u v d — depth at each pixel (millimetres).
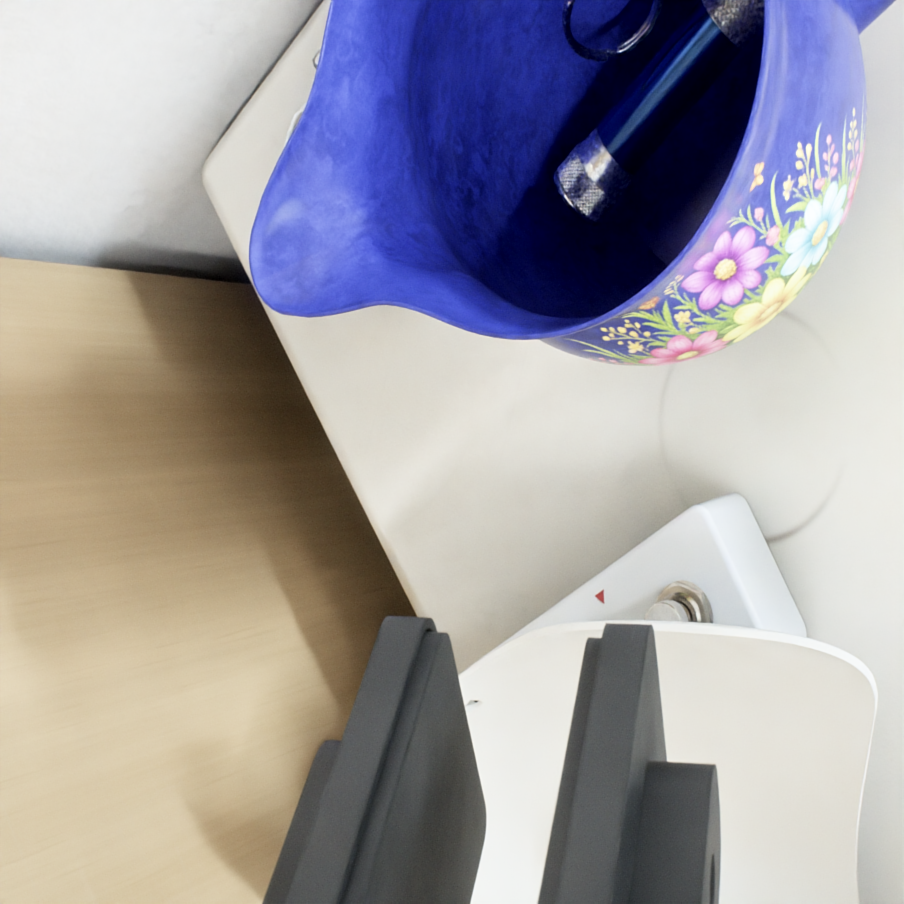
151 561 385
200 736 361
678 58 298
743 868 314
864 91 263
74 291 427
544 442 364
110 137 417
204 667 378
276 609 419
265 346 503
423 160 281
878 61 311
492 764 311
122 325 438
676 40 298
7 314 394
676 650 282
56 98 387
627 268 336
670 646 281
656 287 218
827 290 319
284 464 469
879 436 314
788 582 327
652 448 346
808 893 308
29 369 389
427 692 131
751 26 292
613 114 310
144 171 443
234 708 378
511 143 321
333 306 249
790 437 326
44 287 416
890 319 311
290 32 432
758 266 245
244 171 421
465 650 380
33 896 292
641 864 117
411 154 273
